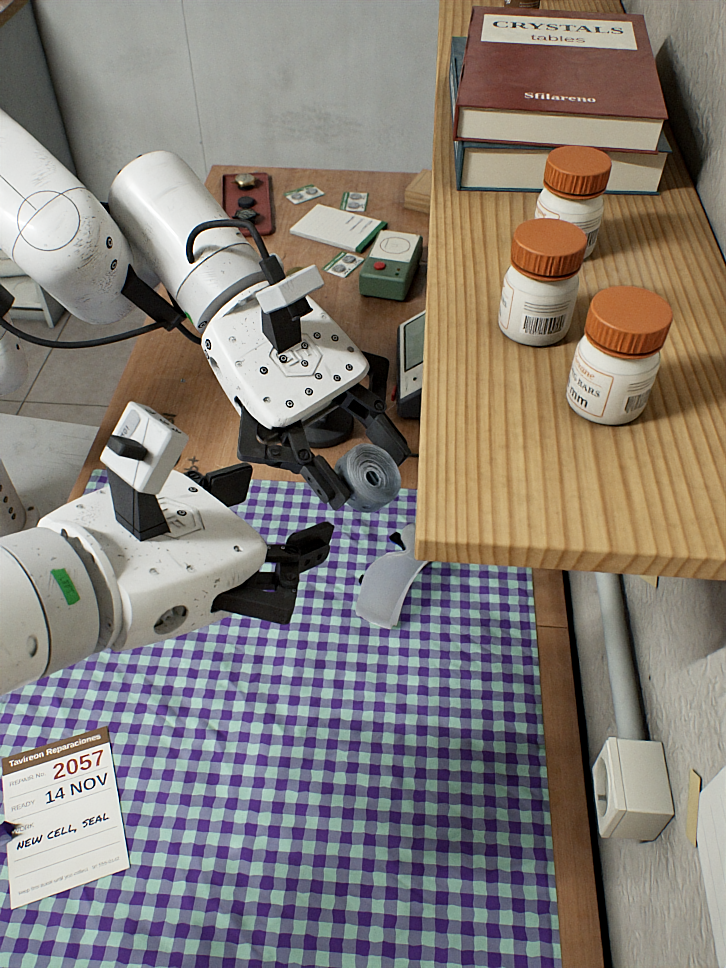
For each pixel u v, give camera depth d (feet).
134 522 1.442
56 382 8.344
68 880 2.422
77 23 8.131
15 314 9.027
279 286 1.794
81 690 2.848
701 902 1.711
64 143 8.931
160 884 2.421
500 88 1.919
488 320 1.633
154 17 8.032
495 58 2.043
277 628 3.021
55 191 1.869
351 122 8.638
